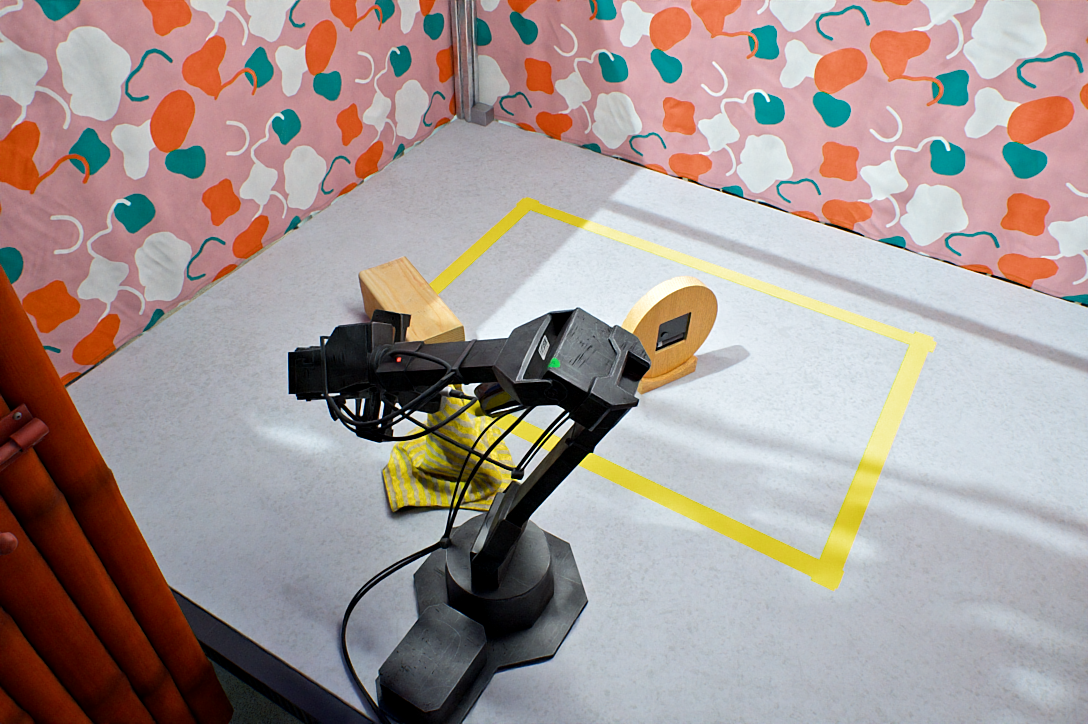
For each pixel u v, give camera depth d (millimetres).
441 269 1532
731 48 1559
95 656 781
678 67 1633
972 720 950
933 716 953
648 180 1771
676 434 1254
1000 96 1375
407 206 1678
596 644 1007
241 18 1332
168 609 852
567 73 1774
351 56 1582
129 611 807
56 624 723
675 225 1652
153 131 1273
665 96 1684
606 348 751
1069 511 1167
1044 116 1356
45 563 696
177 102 1285
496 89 1900
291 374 870
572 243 1600
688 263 1562
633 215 1674
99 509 721
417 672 919
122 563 771
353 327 833
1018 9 1288
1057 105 1340
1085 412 1307
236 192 1459
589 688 967
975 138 1430
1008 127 1395
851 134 1541
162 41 1225
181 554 1083
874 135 1522
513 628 1001
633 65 1691
